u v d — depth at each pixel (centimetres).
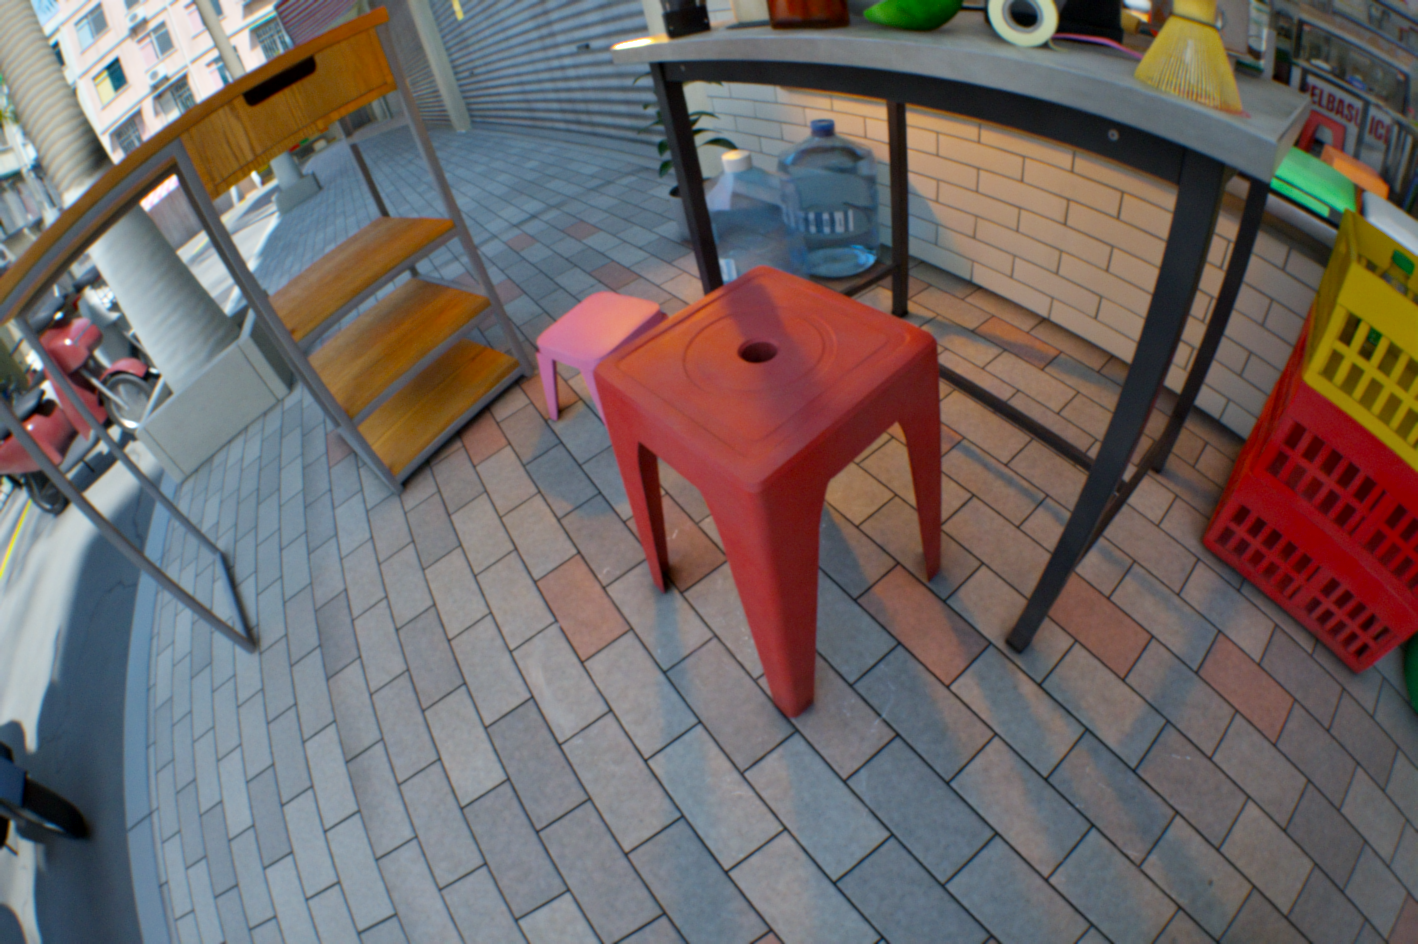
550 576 99.9
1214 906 42.0
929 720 71.9
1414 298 42.1
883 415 53.7
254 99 73.2
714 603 90.7
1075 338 116.8
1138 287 96.0
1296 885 37.3
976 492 95.0
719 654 84.8
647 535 80.2
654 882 63.6
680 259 170.2
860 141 137.5
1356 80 128.0
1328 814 41.2
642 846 67.2
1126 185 84.4
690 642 86.9
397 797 75.1
